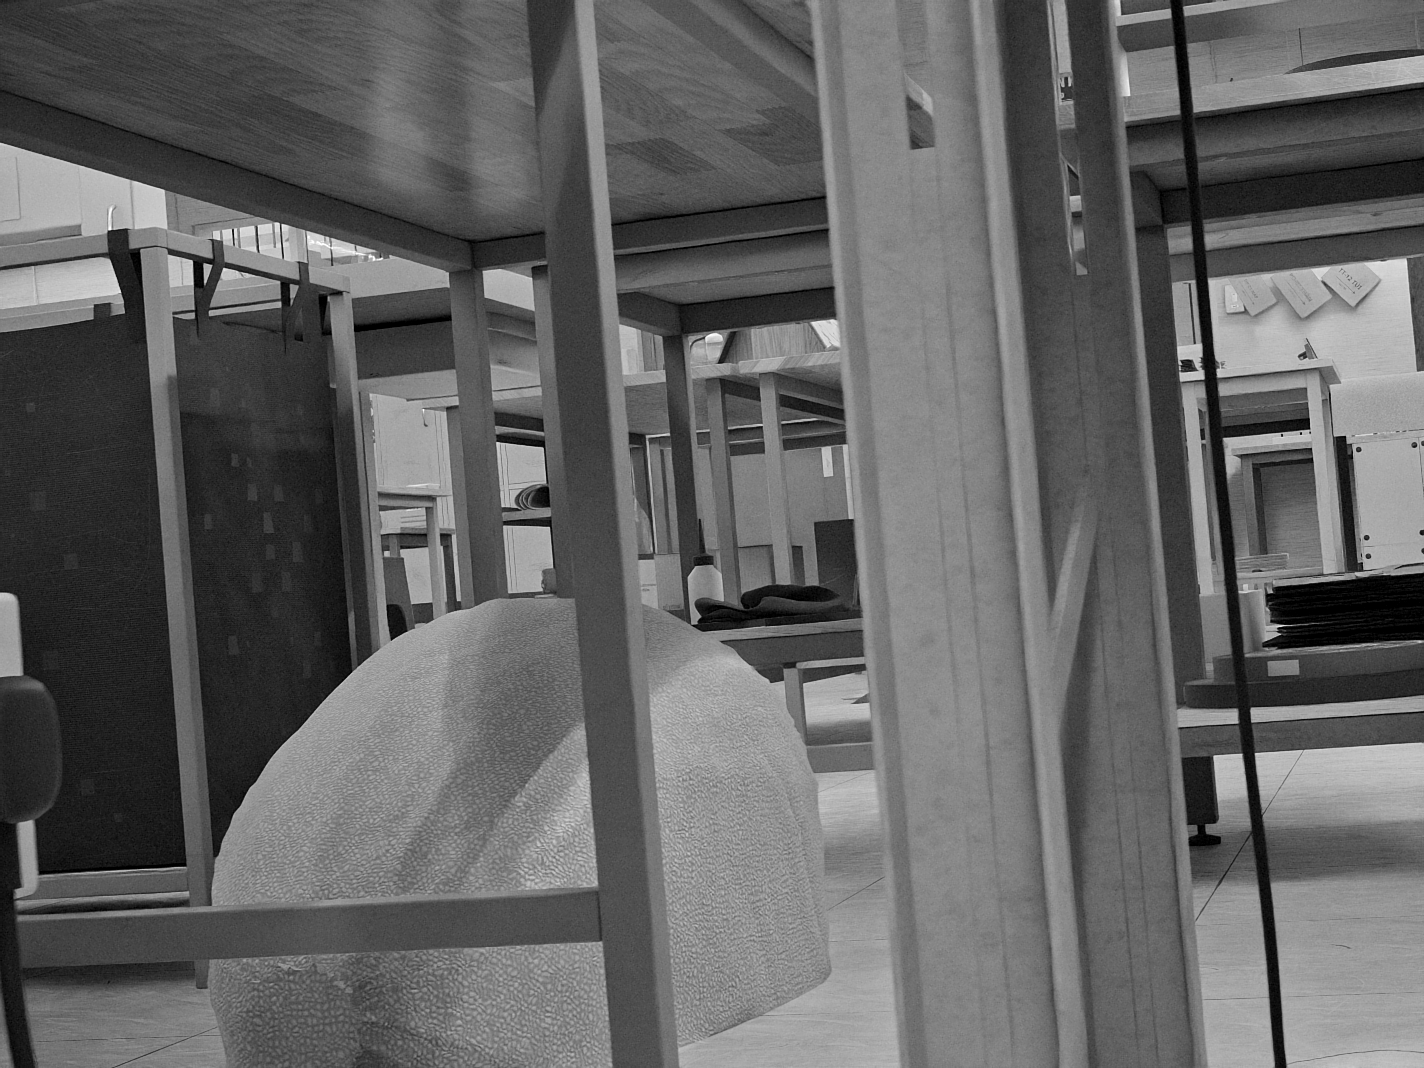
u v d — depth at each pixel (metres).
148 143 1.998
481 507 2.664
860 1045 1.787
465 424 2.670
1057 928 0.735
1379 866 2.576
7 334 2.473
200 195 2.109
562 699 1.881
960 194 0.772
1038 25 1.132
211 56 1.749
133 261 2.433
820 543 6.267
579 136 1.355
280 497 2.666
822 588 3.112
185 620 2.390
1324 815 3.143
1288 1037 1.683
